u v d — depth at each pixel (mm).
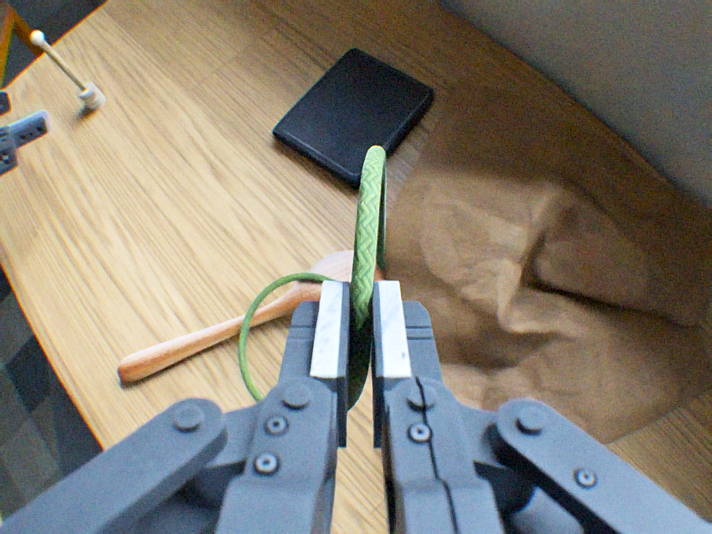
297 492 55
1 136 282
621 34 286
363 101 356
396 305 103
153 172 375
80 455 877
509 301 278
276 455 65
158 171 374
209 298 338
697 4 220
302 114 357
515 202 288
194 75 403
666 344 294
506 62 380
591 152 339
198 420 70
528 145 352
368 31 401
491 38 407
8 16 640
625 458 280
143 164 378
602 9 283
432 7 405
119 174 378
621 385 283
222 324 313
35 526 51
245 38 411
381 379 83
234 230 352
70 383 327
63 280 353
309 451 67
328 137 349
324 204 352
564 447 65
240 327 311
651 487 57
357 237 109
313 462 65
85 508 55
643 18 260
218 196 362
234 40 412
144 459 64
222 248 349
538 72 392
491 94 356
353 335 113
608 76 328
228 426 77
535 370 288
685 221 320
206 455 68
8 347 1228
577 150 342
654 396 279
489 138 353
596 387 279
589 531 56
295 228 348
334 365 85
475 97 359
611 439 282
